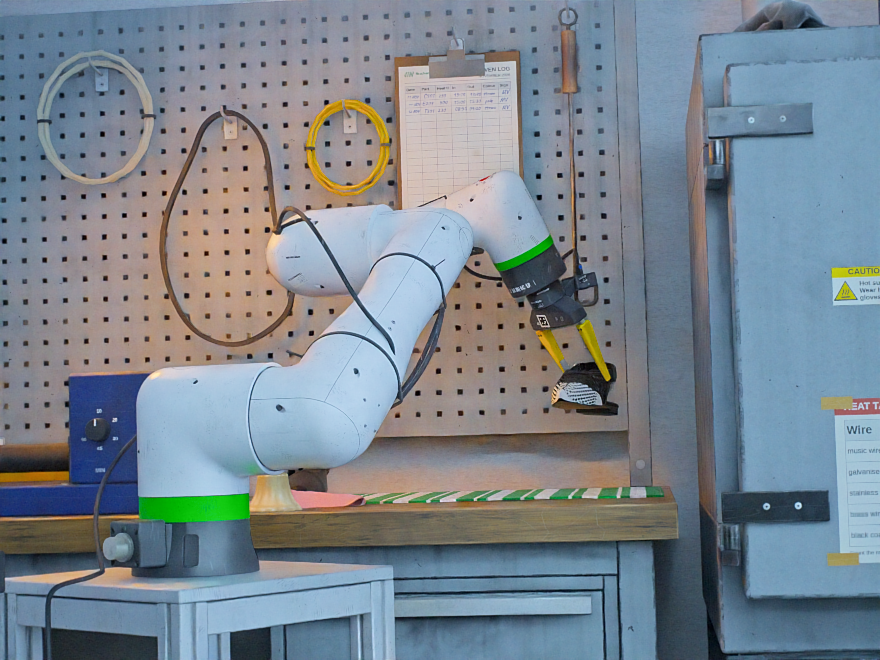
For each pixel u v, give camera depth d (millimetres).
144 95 3224
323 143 3227
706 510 2799
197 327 3234
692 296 3099
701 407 2837
